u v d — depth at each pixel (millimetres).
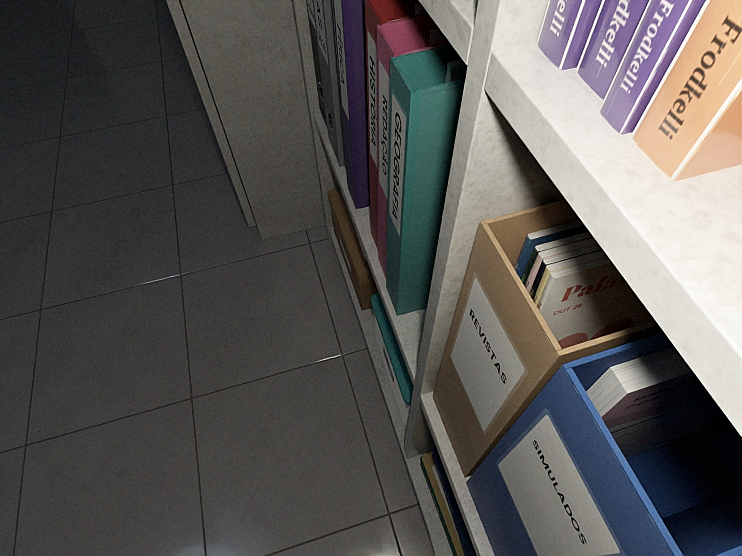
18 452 875
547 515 286
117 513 813
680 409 328
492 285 277
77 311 1045
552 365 232
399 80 334
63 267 1115
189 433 888
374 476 838
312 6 623
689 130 133
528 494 308
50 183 1276
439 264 326
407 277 511
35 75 1568
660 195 140
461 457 462
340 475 840
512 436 308
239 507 814
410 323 572
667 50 132
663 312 132
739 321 116
